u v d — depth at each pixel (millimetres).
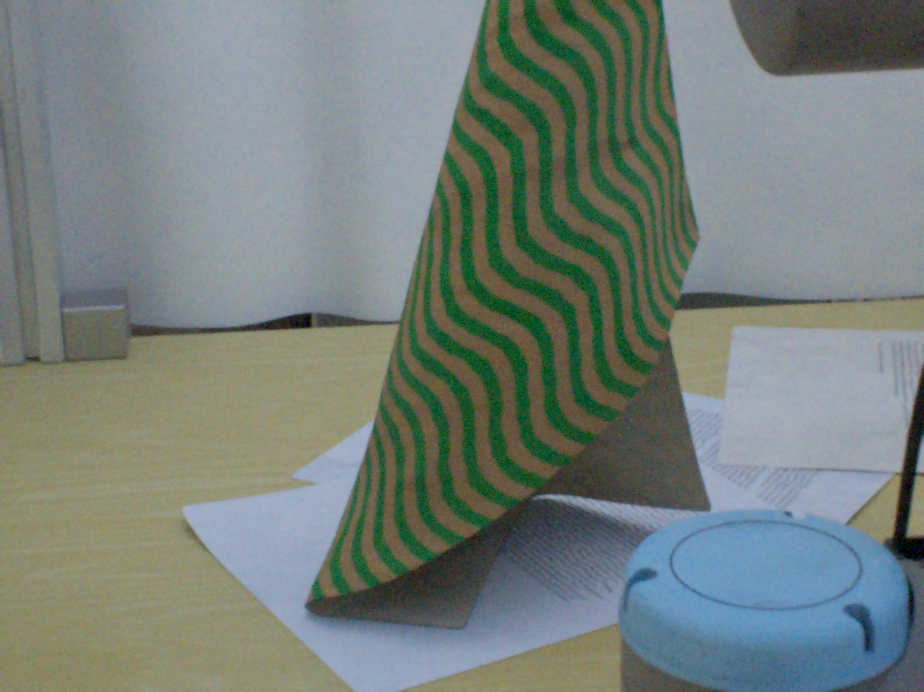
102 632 1080
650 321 1059
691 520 721
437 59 1410
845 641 657
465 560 1139
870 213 1461
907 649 677
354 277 1457
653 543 706
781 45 627
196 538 1173
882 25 621
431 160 1432
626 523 1175
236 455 1269
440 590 1110
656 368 1114
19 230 1379
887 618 667
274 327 1619
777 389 1341
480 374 1026
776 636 653
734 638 655
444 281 1029
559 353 1027
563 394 1031
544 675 1034
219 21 1386
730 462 1244
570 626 1075
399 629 1076
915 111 1438
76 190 1437
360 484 1088
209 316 1455
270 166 1433
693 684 665
